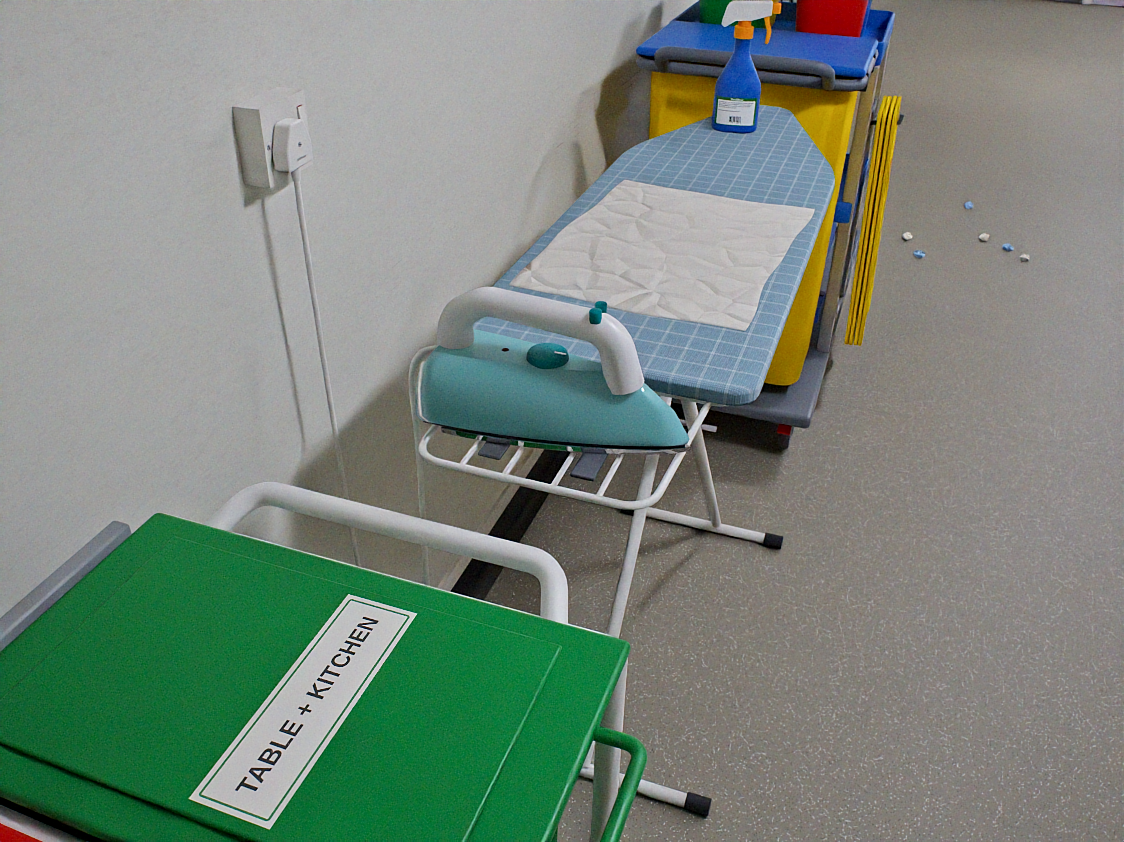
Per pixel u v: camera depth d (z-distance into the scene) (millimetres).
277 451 1255
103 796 621
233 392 1141
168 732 658
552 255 1311
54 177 834
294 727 663
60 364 883
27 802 618
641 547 2192
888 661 1913
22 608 755
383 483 1566
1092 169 4414
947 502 2339
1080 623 2002
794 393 2446
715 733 1765
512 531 2215
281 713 673
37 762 641
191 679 698
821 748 1739
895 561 2160
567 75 1997
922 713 1806
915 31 6852
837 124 2035
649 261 1300
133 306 957
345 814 608
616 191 1517
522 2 1707
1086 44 6640
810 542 2212
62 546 929
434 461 962
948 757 1723
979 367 2883
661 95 2121
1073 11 7655
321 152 1214
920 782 1679
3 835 595
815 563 2153
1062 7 7788
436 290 1611
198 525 849
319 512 874
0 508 849
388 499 1595
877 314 3162
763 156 1672
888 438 2565
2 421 833
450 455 1808
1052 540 2224
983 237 3671
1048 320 3144
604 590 2075
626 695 1837
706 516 2287
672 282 1247
